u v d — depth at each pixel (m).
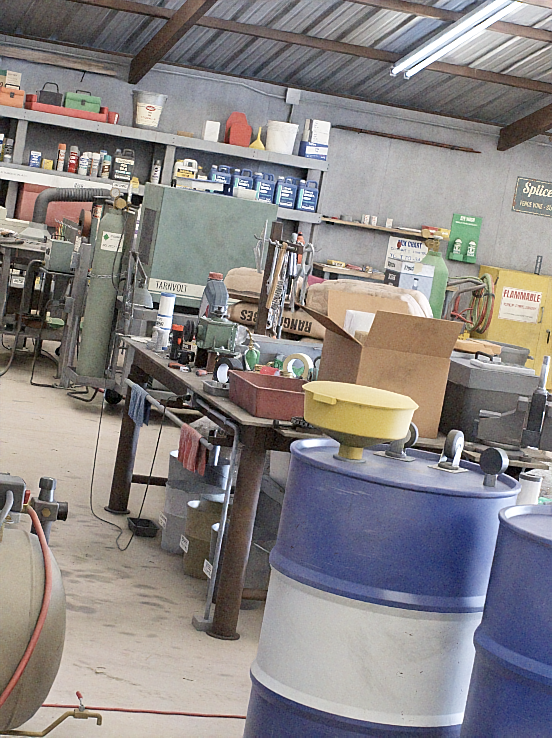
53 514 4.605
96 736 5.060
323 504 4.247
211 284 8.113
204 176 15.521
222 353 7.315
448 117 16.662
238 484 6.294
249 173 16.208
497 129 16.817
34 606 4.326
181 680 5.744
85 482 8.794
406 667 4.216
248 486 6.277
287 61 15.614
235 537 6.300
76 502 8.274
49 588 4.353
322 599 4.243
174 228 10.939
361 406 4.324
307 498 4.291
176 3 14.344
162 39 14.630
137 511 8.306
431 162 16.682
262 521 7.963
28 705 4.370
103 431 10.443
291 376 7.375
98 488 8.698
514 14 13.824
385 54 15.036
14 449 9.365
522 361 13.908
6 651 4.290
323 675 4.244
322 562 4.244
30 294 13.546
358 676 4.217
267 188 15.681
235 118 15.921
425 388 6.461
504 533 3.889
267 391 6.258
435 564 4.196
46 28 15.327
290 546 4.337
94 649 5.927
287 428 6.136
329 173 16.420
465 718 3.974
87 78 15.667
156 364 7.765
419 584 4.194
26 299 13.543
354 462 4.439
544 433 6.315
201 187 11.183
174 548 7.555
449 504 4.182
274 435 6.257
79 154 15.365
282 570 4.337
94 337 11.101
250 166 16.200
